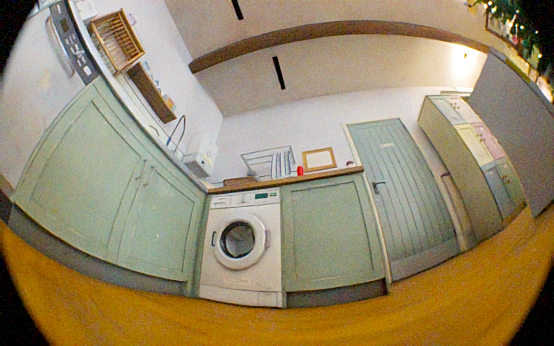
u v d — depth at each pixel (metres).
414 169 1.652
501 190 0.644
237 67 2.474
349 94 2.770
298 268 0.917
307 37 1.928
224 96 2.894
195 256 1.083
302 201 1.184
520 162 0.229
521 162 0.222
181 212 1.075
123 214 0.611
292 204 1.189
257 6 1.714
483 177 0.826
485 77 0.393
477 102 0.512
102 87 0.507
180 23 1.742
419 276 0.871
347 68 2.472
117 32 0.795
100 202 0.494
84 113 0.422
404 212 1.425
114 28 0.743
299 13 1.806
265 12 1.793
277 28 1.995
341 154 2.056
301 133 2.444
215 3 1.604
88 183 0.443
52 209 0.228
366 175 1.800
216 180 2.306
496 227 0.584
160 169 0.941
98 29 0.520
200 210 1.289
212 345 0.228
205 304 0.726
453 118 1.275
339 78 2.633
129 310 0.253
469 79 2.007
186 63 2.112
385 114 2.282
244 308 0.767
